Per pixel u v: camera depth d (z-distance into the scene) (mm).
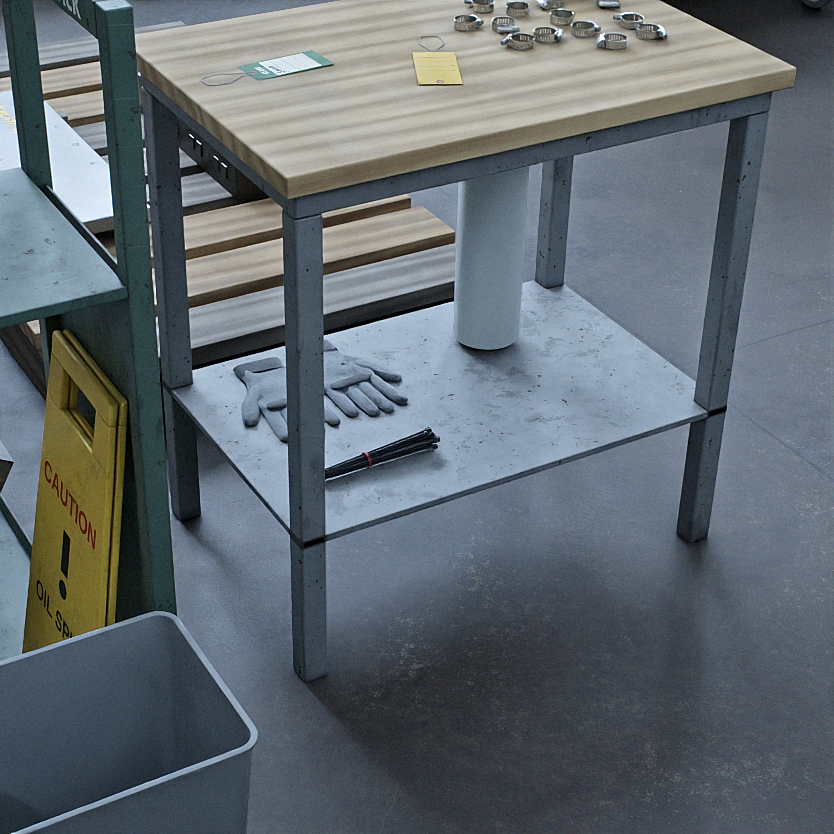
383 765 2337
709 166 4072
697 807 2283
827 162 4108
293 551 2368
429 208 3841
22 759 2003
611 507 2868
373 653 2535
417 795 2290
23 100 1976
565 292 2965
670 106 2260
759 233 3769
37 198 1973
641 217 3825
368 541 2771
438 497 2431
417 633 2577
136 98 1693
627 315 3437
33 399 3117
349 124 2141
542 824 2250
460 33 2432
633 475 2950
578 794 2298
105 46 1656
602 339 2828
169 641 2025
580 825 2250
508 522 2825
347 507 2405
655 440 3046
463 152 2118
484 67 2320
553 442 2559
